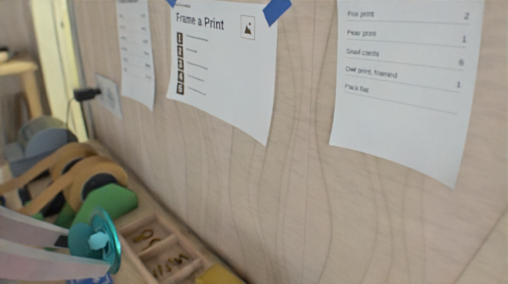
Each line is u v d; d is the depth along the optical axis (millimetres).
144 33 487
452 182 193
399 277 255
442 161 202
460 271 215
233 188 408
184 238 486
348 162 267
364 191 262
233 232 438
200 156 452
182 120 465
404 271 251
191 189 501
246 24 316
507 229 186
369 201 261
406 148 222
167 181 567
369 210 263
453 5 182
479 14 172
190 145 466
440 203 217
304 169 307
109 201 535
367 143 244
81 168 504
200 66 391
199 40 380
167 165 548
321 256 319
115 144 763
